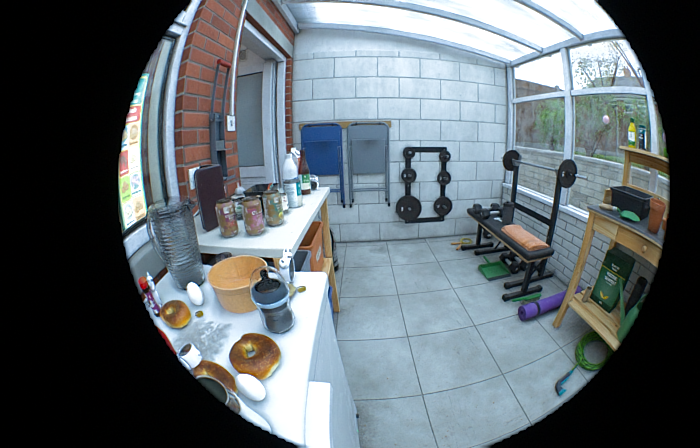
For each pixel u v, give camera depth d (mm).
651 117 698
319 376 347
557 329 1144
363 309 1561
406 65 2317
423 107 2438
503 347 1121
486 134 2586
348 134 2354
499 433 495
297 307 432
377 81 2322
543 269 1723
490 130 2581
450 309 1541
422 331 1342
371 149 2400
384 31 2113
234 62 1010
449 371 1008
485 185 2721
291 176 1011
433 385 922
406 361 1102
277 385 235
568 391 579
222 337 299
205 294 407
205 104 832
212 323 325
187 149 730
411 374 1007
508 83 2461
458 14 1609
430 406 785
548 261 1891
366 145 2380
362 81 2303
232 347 264
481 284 1812
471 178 2679
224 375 194
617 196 887
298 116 2299
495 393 797
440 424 659
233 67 1016
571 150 1650
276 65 2071
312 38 2127
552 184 3616
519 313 1357
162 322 241
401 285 1859
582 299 1072
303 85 2233
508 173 2657
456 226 2788
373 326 1393
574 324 1129
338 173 2445
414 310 1551
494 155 2654
